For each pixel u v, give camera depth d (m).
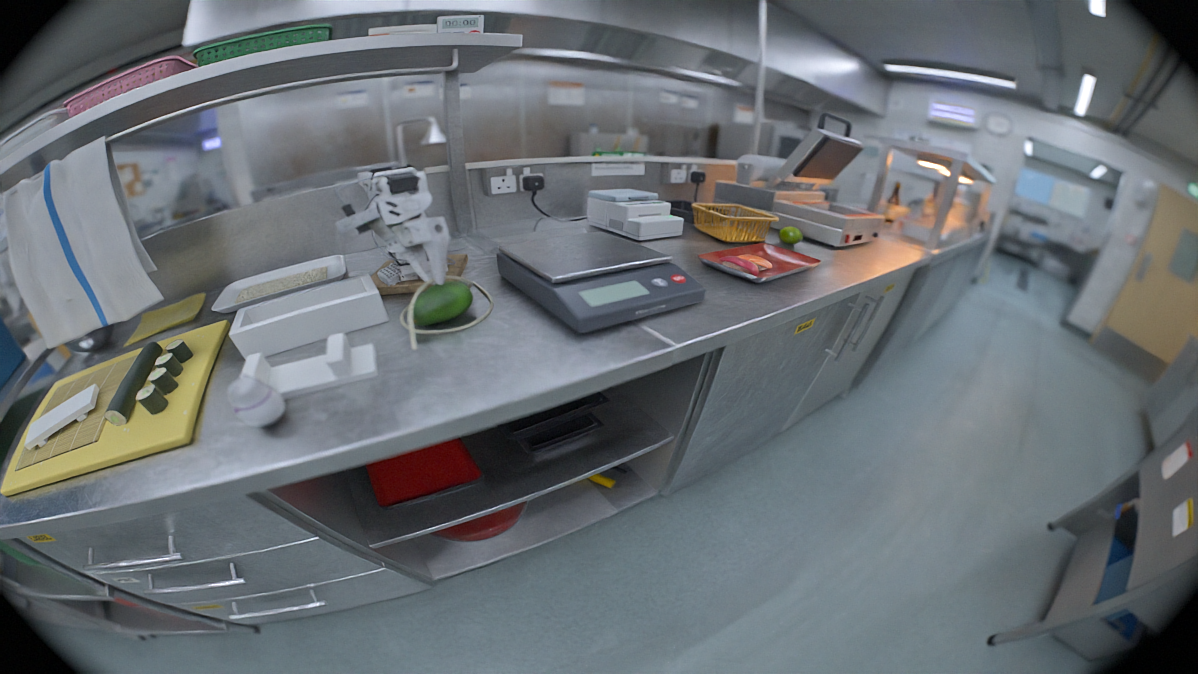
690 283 0.499
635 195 0.803
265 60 0.259
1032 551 0.563
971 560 0.637
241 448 0.245
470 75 1.864
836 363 0.971
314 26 0.274
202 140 3.525
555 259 0.501
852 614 0.591
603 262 0.492
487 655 0.544
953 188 0.778
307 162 1.734
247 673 0.275
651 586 0.757
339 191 0.648
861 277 0.645
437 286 0.439
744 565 0.799
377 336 0.427
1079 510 0.517
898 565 0.705
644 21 1.293
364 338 0.422
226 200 4.576
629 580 0.777
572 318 0.427
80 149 0.152
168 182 2.914
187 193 3.374
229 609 0.329
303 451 0.255
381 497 0.539
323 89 1.463
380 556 0.482
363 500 0.546
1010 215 4.567
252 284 0.597
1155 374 1.111
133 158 1.935
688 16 1.345
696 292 0.491
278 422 0.282
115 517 0.139
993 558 0.610
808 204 0.913
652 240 0.795
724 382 0.613
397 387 0.342
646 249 0.547
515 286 0.561
